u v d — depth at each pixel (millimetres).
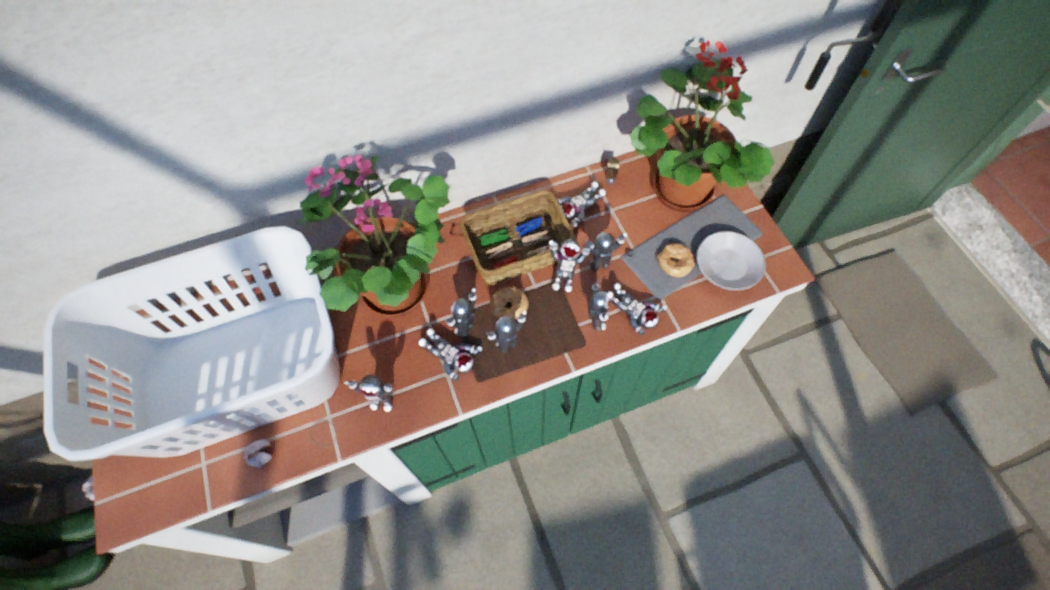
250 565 1972
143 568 1968
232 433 1301
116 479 1287
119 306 1292
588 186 1649
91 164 1099
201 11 946
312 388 1237
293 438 1325
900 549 1970
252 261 1334
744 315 1635
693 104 1636
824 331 2346
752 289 1490
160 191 1208
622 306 1435
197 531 1425
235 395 1369
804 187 2047
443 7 1101
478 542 1995
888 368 2259
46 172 1078
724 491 2067
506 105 1372
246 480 1283
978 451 2123
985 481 2070
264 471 1291
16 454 1863
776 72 1657
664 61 1448
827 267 2483
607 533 2003
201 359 1413
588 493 2065
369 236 1392
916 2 1421
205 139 1146
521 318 1320
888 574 1935
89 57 940
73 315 1234
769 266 1521
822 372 2266
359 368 1402
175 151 1143
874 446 2131
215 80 1052
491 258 1517
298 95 1141
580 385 1626
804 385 2242
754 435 2154
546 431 1908
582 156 1645
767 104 1774
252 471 1292
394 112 1265
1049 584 1917
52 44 904
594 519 2025
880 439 2143
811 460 2114
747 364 2288
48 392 1121
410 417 1345
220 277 1335
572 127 1525
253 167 1246
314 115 1194
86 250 1264
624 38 1335
